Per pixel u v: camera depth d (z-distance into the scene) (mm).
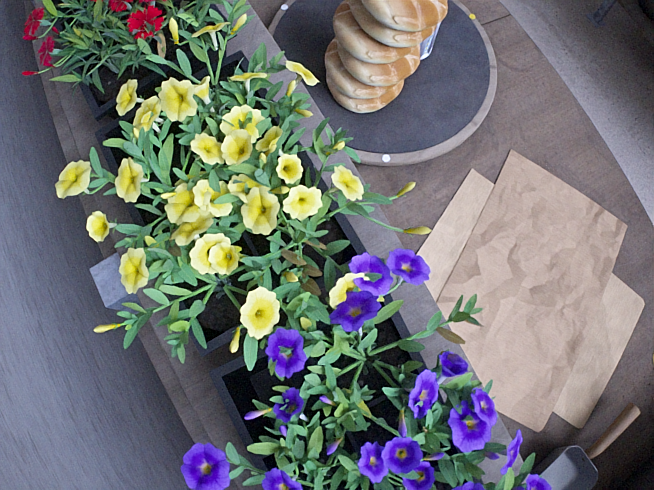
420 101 702
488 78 711
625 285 702
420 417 274
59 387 546
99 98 359
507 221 715
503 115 749
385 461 256
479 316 691
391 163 692
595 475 609
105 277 410
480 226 714
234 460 273
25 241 644
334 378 283
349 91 641
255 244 342
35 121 905
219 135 312
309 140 408
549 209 720
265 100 315
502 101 753
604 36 1760
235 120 299
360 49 559
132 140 282
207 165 301
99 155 406
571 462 653
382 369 322
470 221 716
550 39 1744
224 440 366
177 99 299
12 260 577
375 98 674
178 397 516
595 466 653
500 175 728
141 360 897
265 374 375
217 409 370
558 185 727
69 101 416
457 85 708
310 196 294
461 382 277
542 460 657
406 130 694
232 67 362
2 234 577
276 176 293
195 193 289
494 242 710
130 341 283
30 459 404
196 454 270
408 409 275
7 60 838
